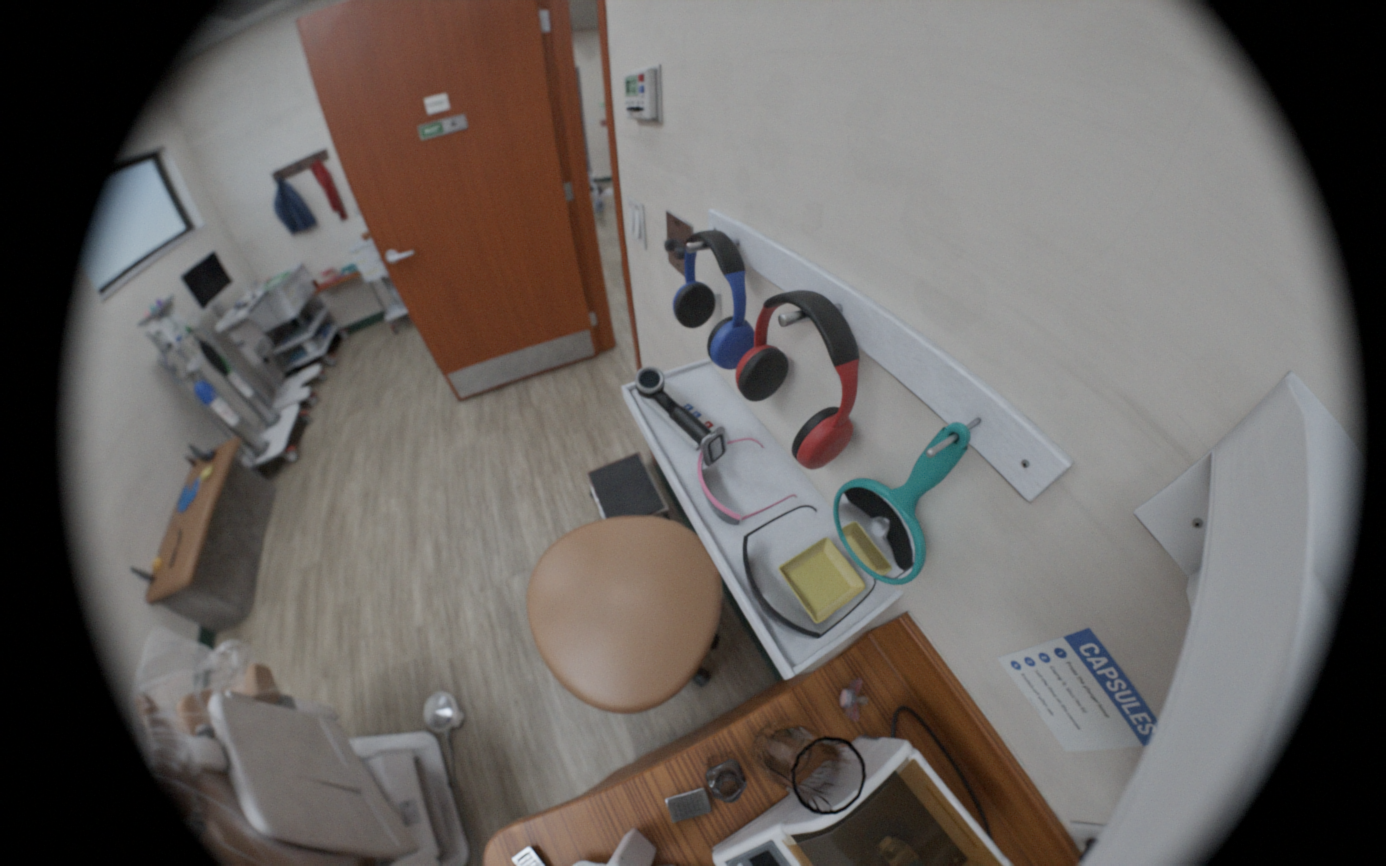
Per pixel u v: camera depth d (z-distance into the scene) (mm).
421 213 1272
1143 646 154
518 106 1169
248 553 1154
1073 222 146
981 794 312
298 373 2077
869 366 355
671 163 554
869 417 381
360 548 1369
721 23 304
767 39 269
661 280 809
